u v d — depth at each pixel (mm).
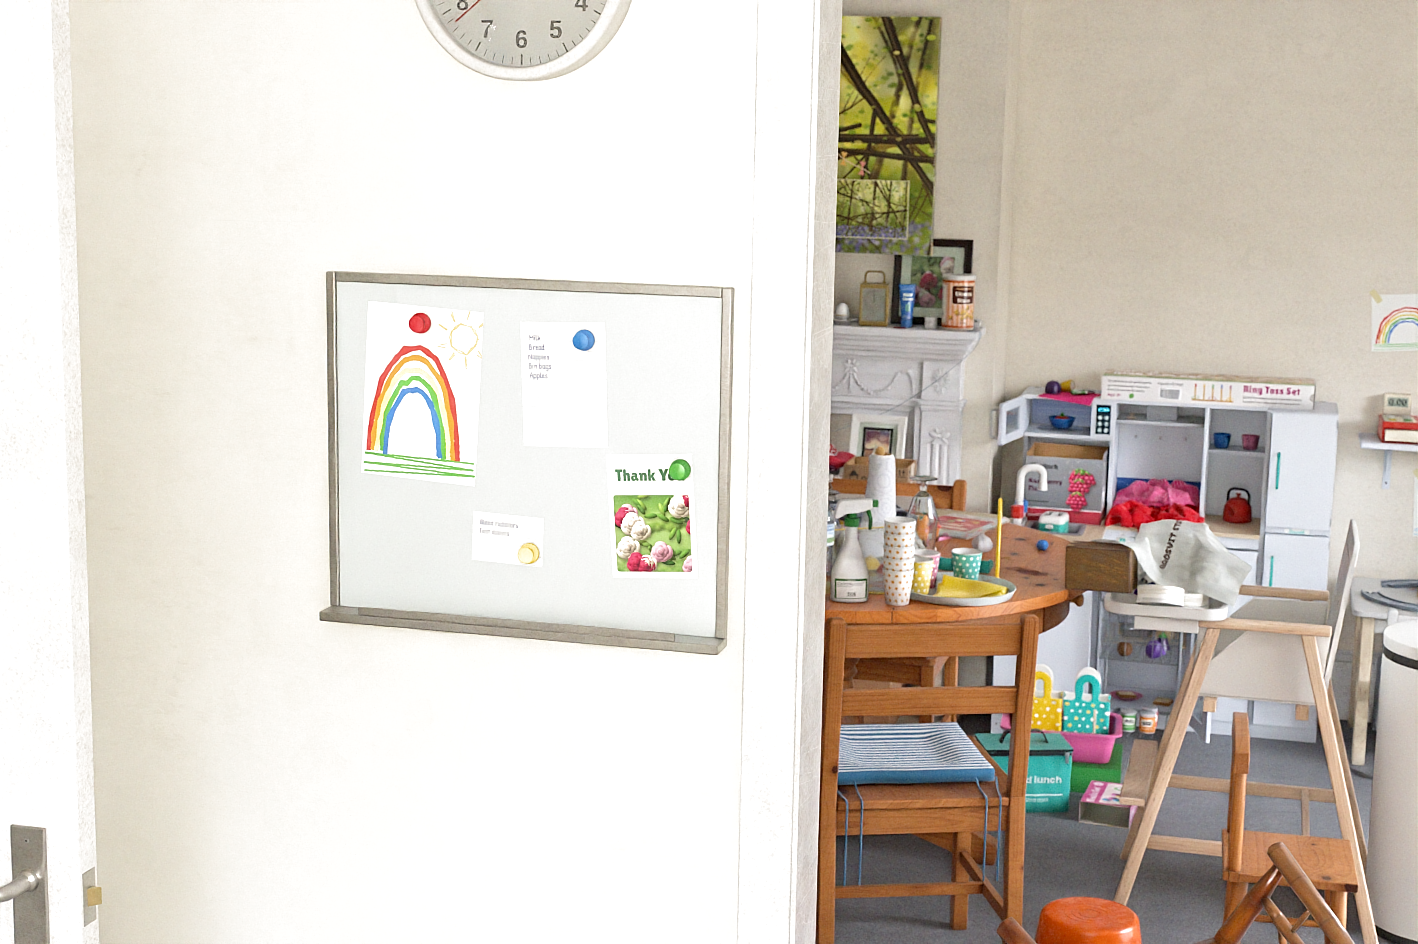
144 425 2662
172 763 2730
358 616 2576
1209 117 6417
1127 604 4733
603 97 2438
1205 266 6491
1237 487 6471
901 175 6340
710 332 2439
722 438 2451
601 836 2588
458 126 2489
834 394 6491
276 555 2642
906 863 5257
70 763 2258
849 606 4667
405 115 2504
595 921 2609
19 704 2263
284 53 2532
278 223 2569
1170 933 4839
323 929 2711
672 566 2496
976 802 4354
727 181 2415
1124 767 6065
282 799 2696
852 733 4690
